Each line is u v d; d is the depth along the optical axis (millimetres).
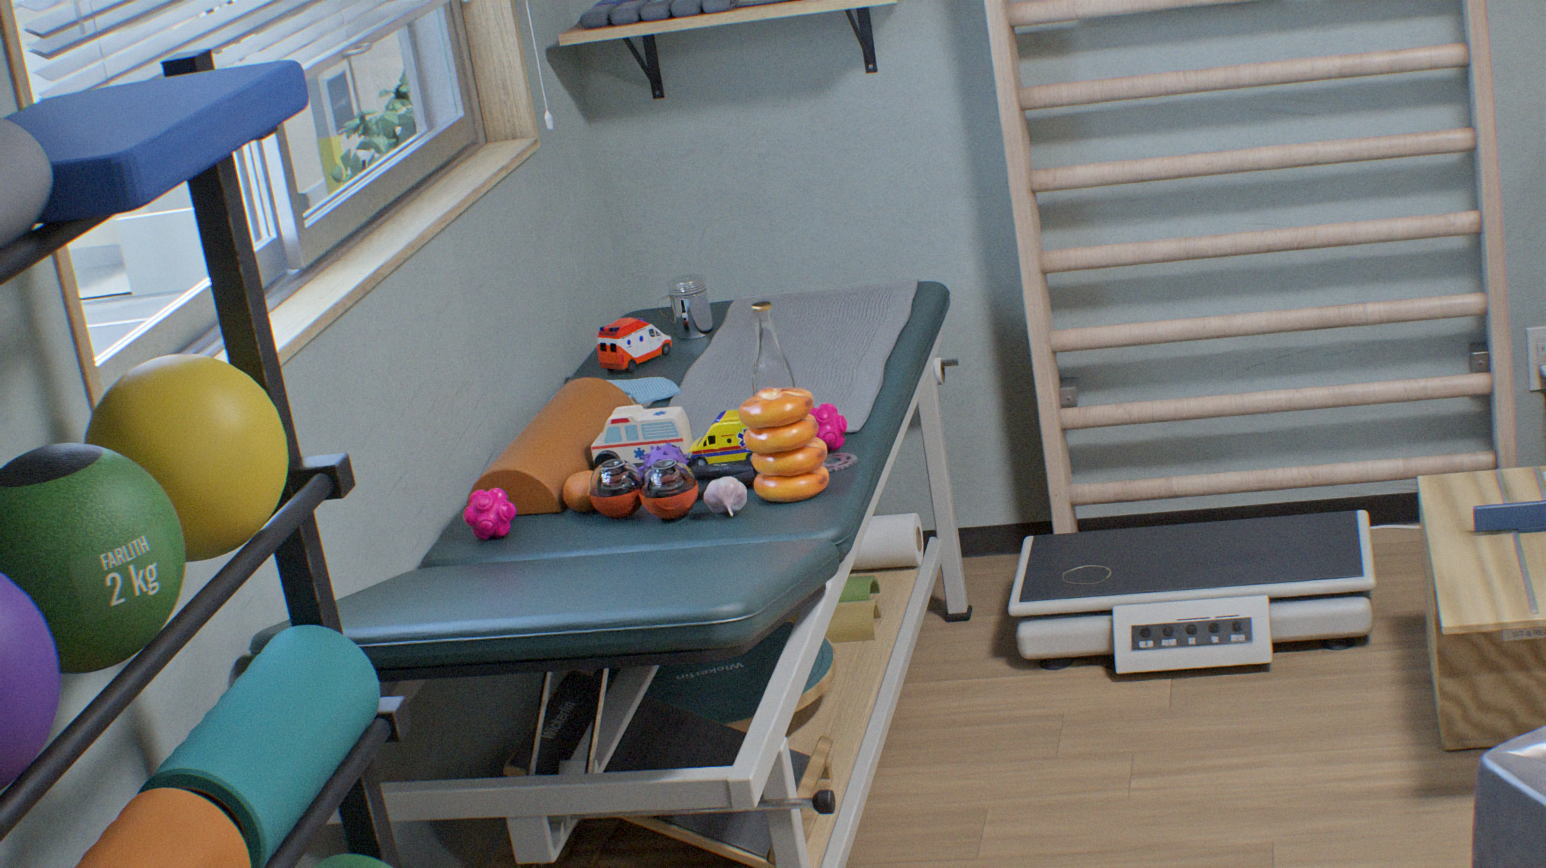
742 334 4046
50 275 2395
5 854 2215
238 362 2356
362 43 3179
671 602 2629
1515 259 4109
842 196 4287
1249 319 4136
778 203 4313
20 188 1796
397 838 3178
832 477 3317
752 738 2725
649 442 3441
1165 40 4082
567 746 3133
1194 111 4118
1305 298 4203
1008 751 3713
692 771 2668
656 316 4258
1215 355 4271
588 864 3150
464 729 3461
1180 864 3300
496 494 3277
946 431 4415
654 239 4379
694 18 3991
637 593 2733
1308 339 4229
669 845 3189
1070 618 3948
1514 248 4102
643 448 3446
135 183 1855
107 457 1961
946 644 4133
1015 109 4033
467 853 3427
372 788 2530
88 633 1915
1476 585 3271
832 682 3633
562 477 3383
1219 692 3790
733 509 3215
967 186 4240
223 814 2105
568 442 3466
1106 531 4185
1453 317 4075
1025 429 4386
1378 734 3566
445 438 3485
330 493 2392
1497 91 4009
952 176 4238
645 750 3179
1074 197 4212
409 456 3341
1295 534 4039
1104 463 4383
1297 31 4035
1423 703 3637
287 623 2774
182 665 2617
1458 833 3250
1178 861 3309
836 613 3780
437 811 2727
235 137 2034
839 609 3786
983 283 4300
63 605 1896
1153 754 3626
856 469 3333
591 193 4297
